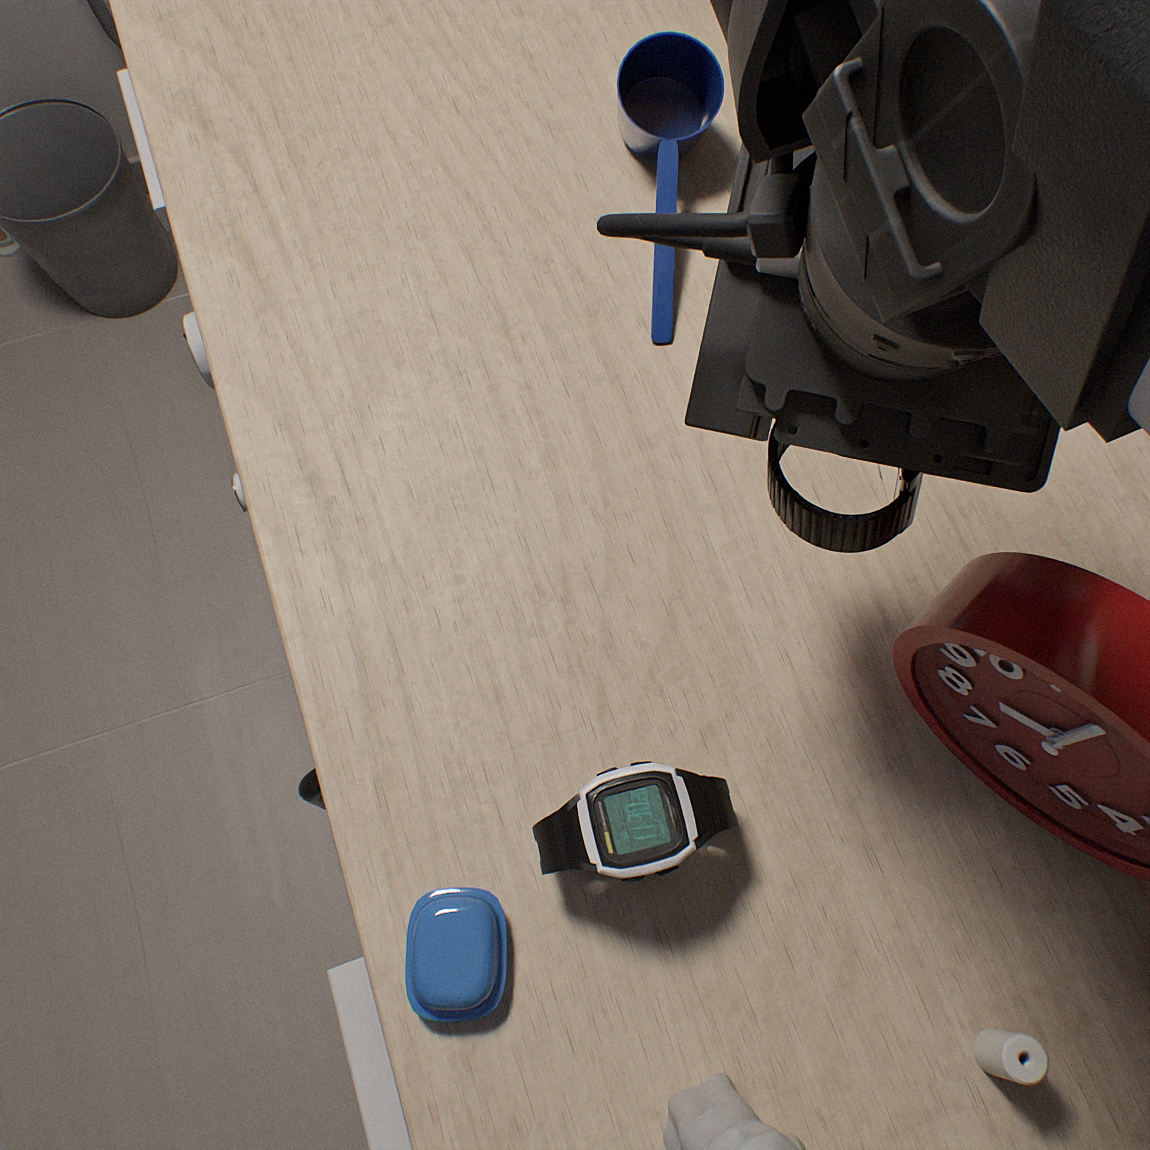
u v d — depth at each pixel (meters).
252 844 1.319
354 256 0.550
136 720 1.372
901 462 0.307
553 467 0.509
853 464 0.510
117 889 1.301
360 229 0.555
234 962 1.272
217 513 1.472
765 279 0.302
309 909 1.293
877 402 0.301
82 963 1.272
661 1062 0.420
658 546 0.495
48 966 1.271
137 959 1.274
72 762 1.354
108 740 1.363
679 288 0.544
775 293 0.302
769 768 0.459
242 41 0.598
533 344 0.532
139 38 0.598
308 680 0.472
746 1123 0.333
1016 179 0.129
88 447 1.506
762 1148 0.321
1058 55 0.111
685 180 0.567
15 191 1.476
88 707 1.378
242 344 0.531
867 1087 0.417
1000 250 0.138
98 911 1.292
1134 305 0.131
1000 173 0.134
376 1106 0.532
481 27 0.603
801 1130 0.412
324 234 0.554
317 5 0.607
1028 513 0.501
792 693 0.471
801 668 0.475
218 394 0.522
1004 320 0.153
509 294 0.542
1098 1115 0.415
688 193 0.564
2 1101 1.222
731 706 0.469
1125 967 0.433
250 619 1.419
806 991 0.429
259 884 1.303
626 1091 0.416
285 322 0.536
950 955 0.434
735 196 0.318
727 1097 0.383
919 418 0.300
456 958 0.413
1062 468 0.509
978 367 0.297
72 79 1.453
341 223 0.557
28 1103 1.222
